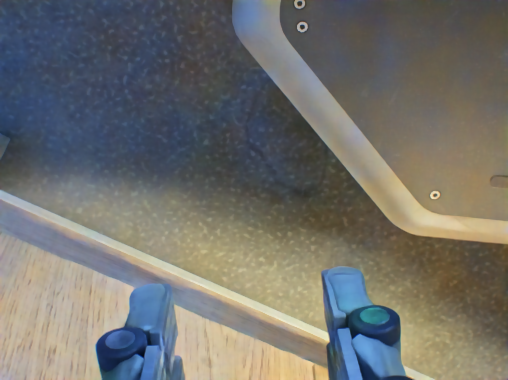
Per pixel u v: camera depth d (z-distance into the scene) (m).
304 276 0.973
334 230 0.943
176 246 0.951
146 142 0.886
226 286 0.979
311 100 0.585
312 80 0.576
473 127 0.594
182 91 0.859
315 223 0.938
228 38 0.832
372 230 0.944
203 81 0.854
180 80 0.853
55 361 0.665
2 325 0.667
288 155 0.896
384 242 0.952
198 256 0.958
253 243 0.950
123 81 0.852
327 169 0.905
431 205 0.625
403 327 1.012
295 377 0.804
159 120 0.874
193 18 0.821
